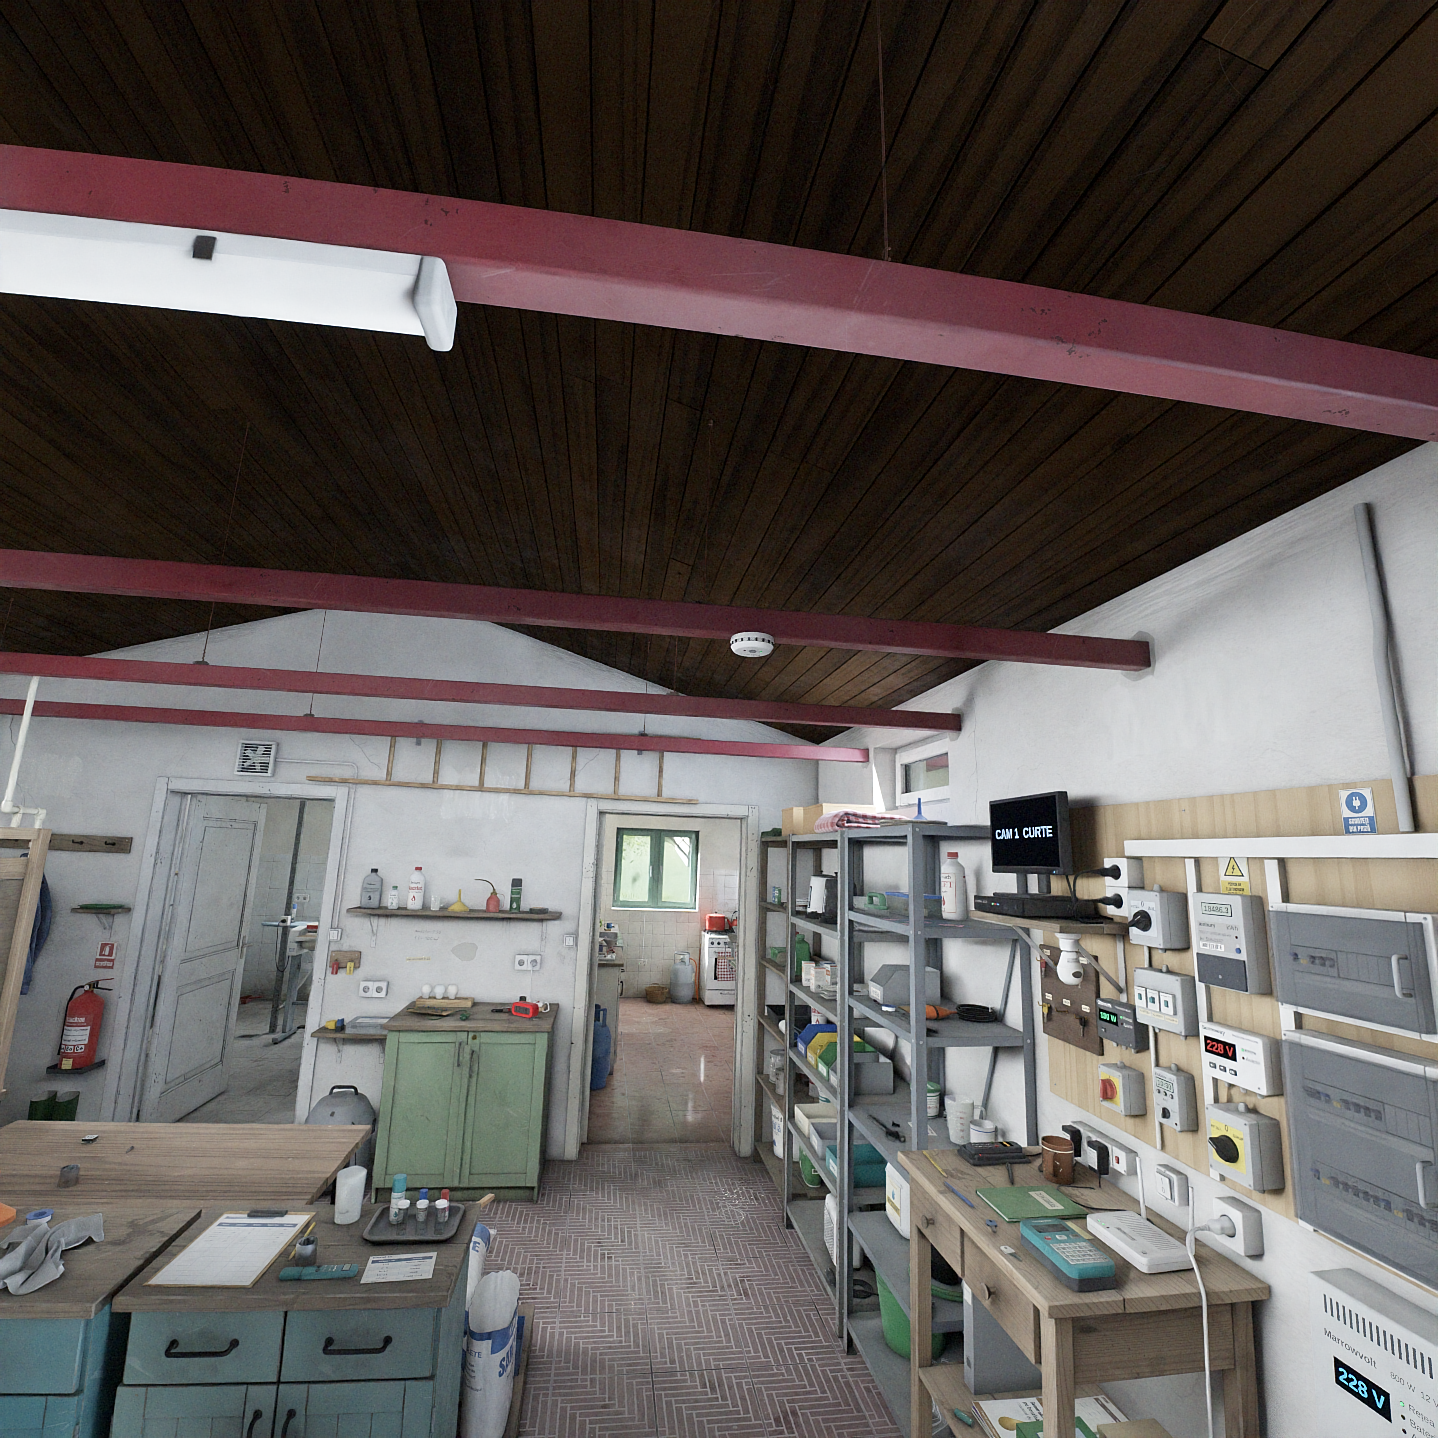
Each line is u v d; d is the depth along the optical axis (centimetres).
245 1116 443.7
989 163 102.1
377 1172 343.6
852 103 100.6
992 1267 150.1
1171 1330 134.8
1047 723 224.7
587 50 105.6
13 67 143.7
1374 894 122.5
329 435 269.8
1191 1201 145.0
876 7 88.7
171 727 420.0
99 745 412.3
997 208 107.9
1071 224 106.2
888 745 366.4
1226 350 72.9
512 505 275.3
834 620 171.3
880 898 264.0
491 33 107.6
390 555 394.6
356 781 421.3
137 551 331.5
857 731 400.8
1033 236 110.1
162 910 411.9
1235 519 152.3
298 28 116.7
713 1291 286.0
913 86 96.0
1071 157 97.6
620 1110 486.8
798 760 471.3
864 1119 257.8
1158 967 171.1
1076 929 172.9
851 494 193.2
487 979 418.2
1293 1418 128.9
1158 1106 161.5
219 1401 137.8
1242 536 156.1
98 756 411.1
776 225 123.7
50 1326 135.2
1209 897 151.4
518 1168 353.5
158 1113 408.7
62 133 158.4
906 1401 213.2
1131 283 111.7
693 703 267.3
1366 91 79.4
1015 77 90.9
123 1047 383.5
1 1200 180.6
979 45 88.9
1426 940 108.1
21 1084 373.5
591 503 251.0
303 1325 142.5
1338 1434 111.9
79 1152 211.6
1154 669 180.4
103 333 213.6
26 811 242.2
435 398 218.3
